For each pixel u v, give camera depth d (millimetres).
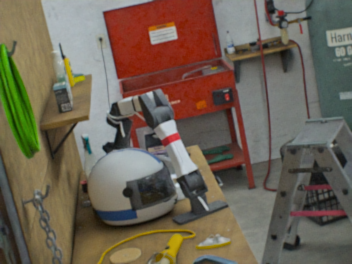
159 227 2490
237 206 4969
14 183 1700
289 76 5644
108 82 5501
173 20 5391
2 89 1581
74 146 3392
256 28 5523
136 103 2609
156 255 2271
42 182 2142
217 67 5466
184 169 2495
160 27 5393
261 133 5732
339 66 5052
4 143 1687
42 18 3235
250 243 4351
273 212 3668
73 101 2622
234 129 5654
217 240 2258
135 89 5484
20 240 1671
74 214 2776
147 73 5480
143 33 5392
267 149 5770
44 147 2355
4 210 1669
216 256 2154
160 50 5442
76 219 2734
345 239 4144
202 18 5411
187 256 2218
